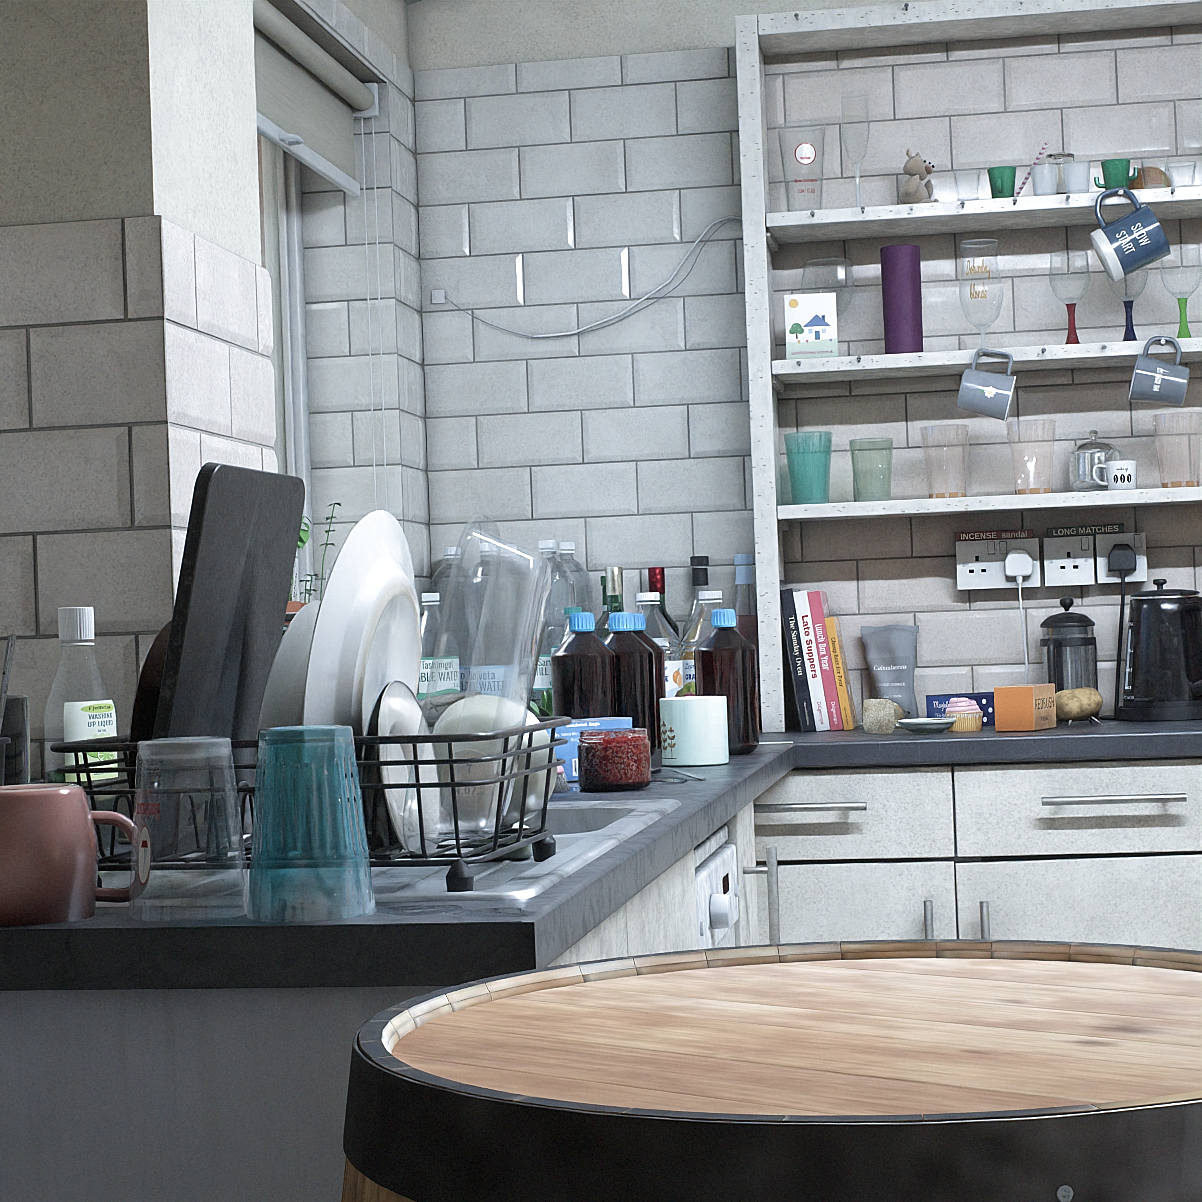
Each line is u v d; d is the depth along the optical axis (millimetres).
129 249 2199
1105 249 3858
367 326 4139
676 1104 1035
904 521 4183
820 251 4210
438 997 1313
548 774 1881
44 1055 1560
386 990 1523
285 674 1780
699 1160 954
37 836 1565
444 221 4323
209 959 1520
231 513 1800
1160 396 3865
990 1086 1049
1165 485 3936
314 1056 1530
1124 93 4125
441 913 1547
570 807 2439
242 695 1893
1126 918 3582
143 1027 1549
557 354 4289
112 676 2196
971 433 4164
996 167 3979
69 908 1578
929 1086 1055
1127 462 3925
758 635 4007
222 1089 1540
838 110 4207
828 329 4033
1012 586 4107
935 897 3629
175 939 1524
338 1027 1528
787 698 4174
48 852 1566
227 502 1788
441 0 4335
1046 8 3935
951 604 4168
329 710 1737
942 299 4174
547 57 4302
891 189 4191
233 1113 1539
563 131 4288
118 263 2201
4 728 1826
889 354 3974
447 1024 1274
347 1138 1149
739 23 4018
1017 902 3609
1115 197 3914
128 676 2195
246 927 1516
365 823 1737
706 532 4240
